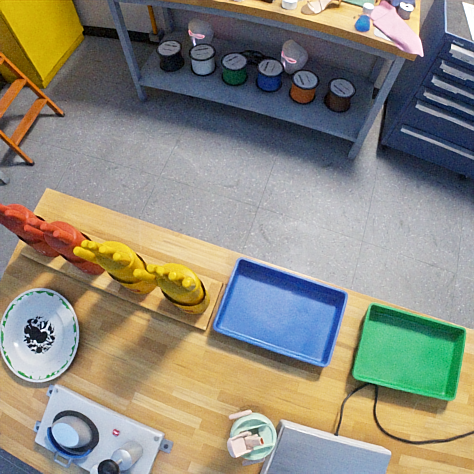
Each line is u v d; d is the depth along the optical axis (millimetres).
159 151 2120
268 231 1934
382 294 1805
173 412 815
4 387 828
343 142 2128
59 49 2274
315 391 828
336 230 1931
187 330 885
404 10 1262
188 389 835
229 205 1990
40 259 934
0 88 2362
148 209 1989
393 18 1282
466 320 1740
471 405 794
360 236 1918
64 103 2285
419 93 1530
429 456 756
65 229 744
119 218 992
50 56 2217
